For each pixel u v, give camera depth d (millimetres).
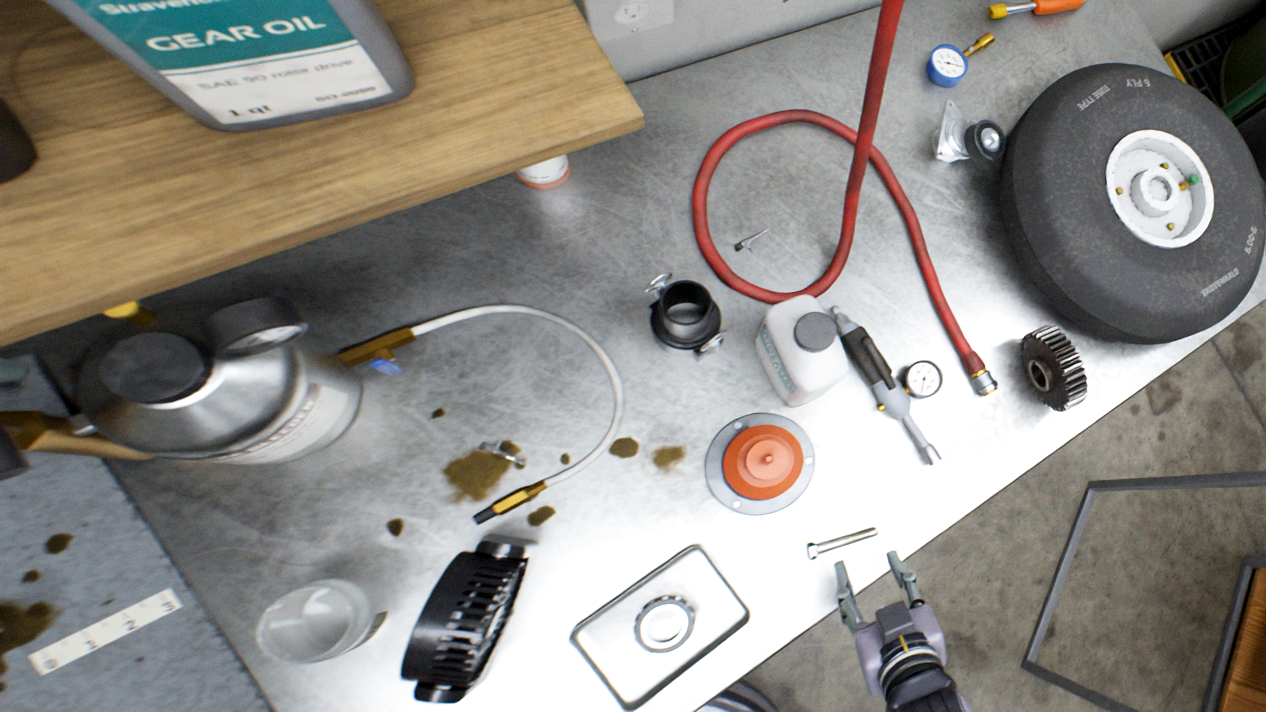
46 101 429
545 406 865
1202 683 2156
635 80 988
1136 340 1145
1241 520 2328
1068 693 1986
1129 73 1158
